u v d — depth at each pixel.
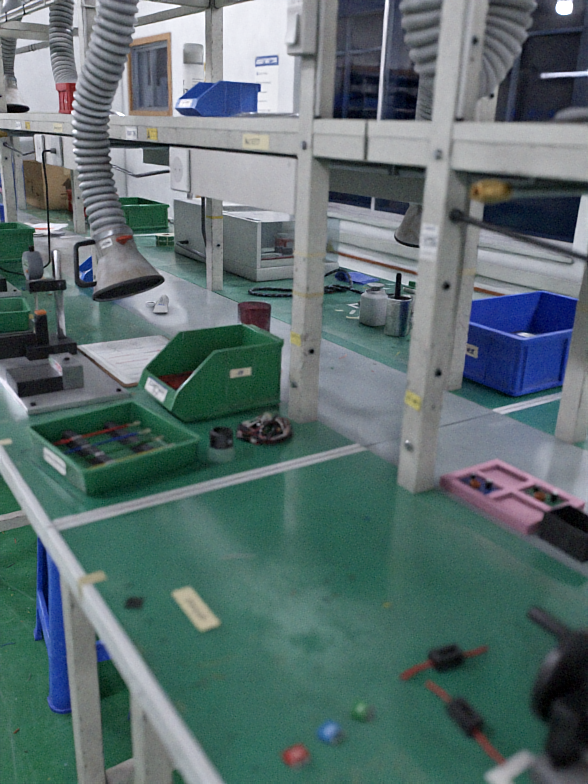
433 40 1.017
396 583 0.845
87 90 1.546
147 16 2.393
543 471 1.146
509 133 0.818
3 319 1.758
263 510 0.995
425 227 0.949
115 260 1.623
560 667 0.592
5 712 1.674
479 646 0.746
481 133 0.851
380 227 5.736
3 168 2.817
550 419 1.356
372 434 1.261
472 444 1.235
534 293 1.843
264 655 0.722
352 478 1.096
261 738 0.624
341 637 0.752
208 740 0.620
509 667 0.718
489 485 1.056
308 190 1.154
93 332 1.800
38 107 9.068
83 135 1.591
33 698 1.717
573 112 0.783
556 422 1.342
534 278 4.543
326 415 1.337
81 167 1.625
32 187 4.290
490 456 1.192
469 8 0.837
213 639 0.742
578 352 1.213
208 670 0.699
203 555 0.886
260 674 0.697
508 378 1.460
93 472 0.992
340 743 0.622
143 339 1.743
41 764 1.543
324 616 0.783
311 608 0.796
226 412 1.313
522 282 4.625
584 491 1.086
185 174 1.486
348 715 0.652
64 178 4.183
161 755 0.937
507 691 0.687
